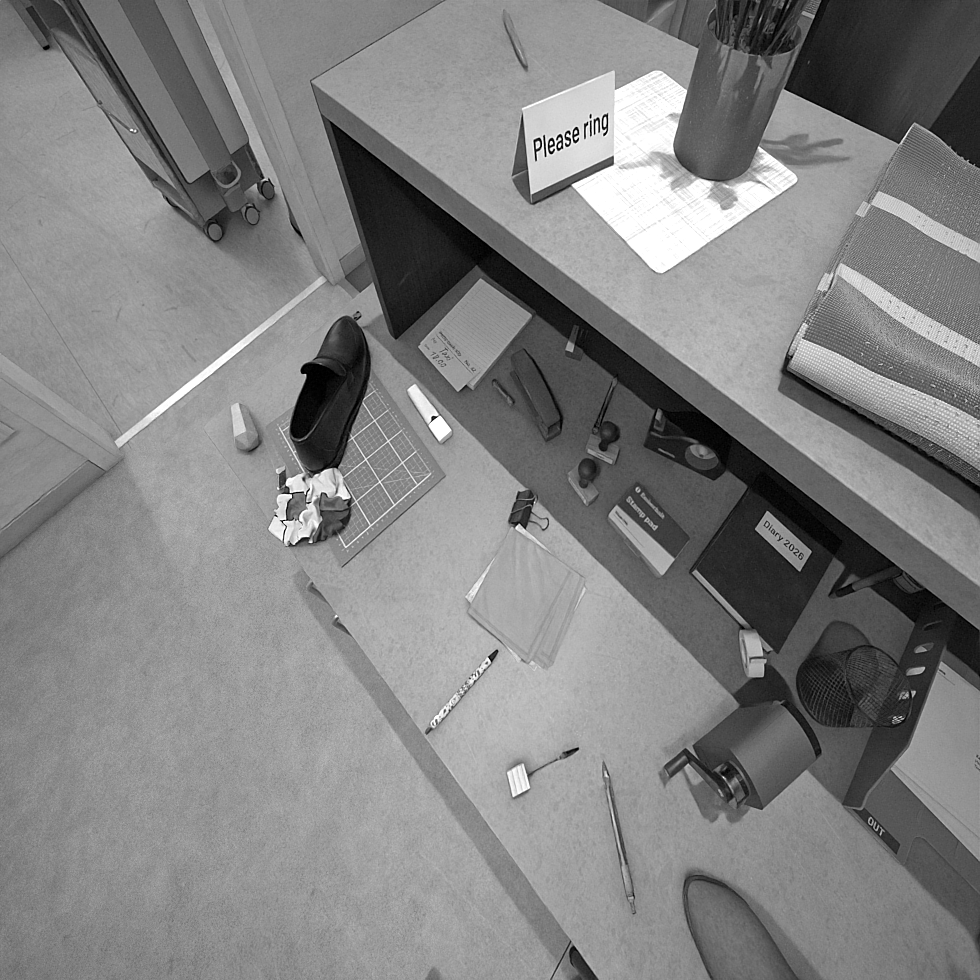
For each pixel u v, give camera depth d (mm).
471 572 652
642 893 503
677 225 403
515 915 1080
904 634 613
